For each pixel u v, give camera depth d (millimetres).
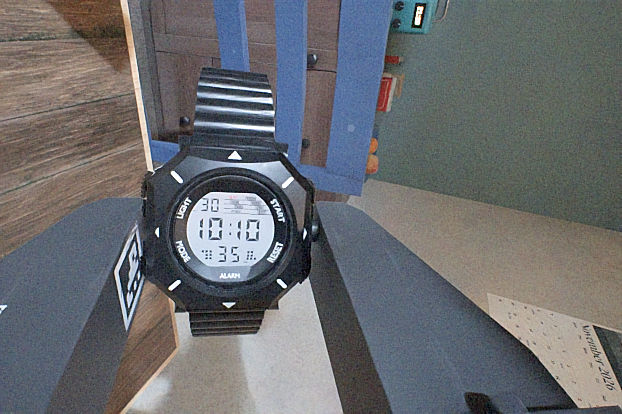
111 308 76
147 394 632
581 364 744
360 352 69
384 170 1508
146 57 1290
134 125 357
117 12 309
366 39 548
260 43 1078
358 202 1344
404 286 81
